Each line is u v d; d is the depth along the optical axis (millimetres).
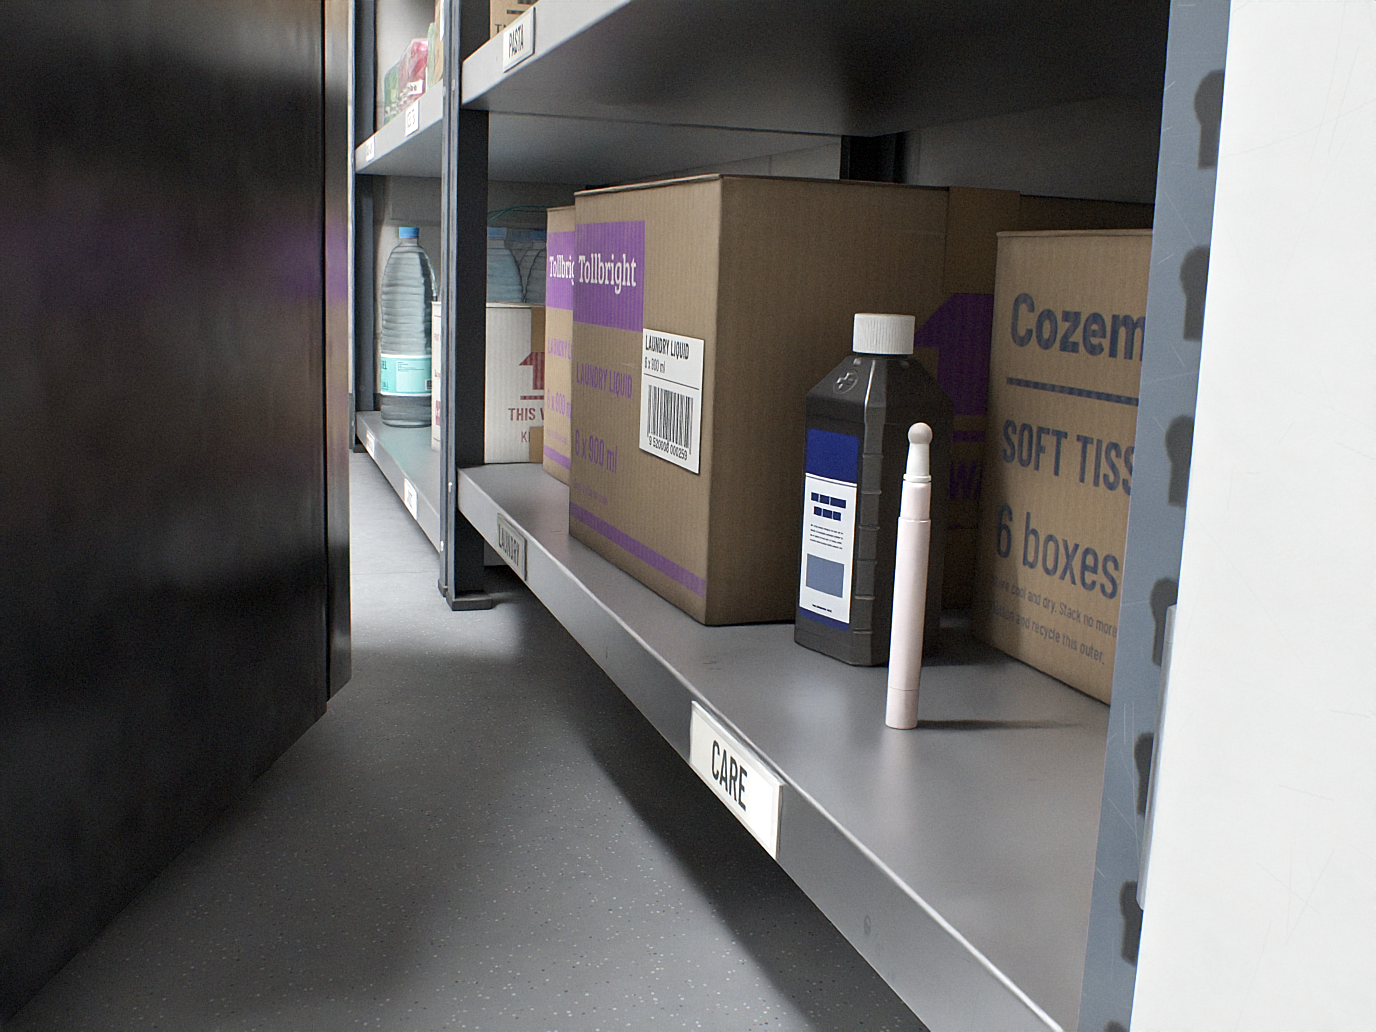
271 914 704
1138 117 1036
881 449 678
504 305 1839
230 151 736
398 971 652
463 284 1313
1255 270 225
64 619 583
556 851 795
